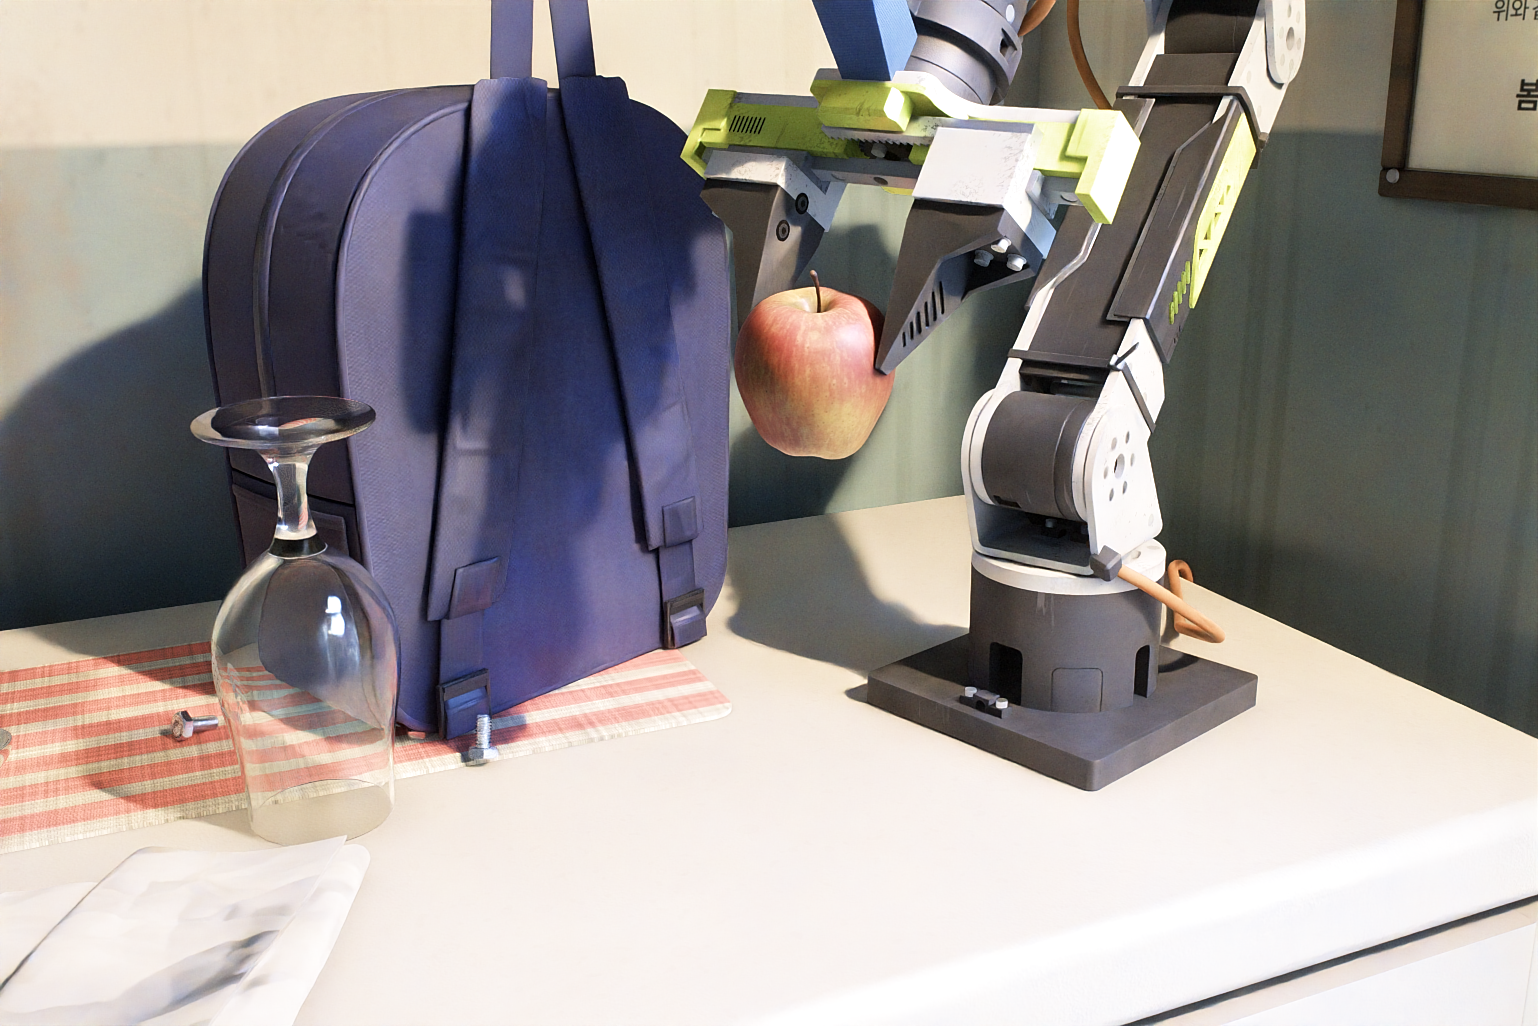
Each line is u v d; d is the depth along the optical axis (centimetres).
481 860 62.8
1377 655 92.2
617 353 76.7
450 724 73.0
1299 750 71.9
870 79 55.6
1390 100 84.5
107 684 80.6
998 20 56.0
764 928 57.7
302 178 67.6
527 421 73.9
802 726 75.1
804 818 66.0
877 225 114.1
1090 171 51.6
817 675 81.3
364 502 68.1
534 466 74.7
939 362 119.4
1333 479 93.7
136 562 98.2
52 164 90.5
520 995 53.7
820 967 55.1
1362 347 90.2
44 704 78.2
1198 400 104.3
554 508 76.3
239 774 70.2
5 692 79.7
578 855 63.1
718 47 105.5
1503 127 78.8
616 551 80.8
